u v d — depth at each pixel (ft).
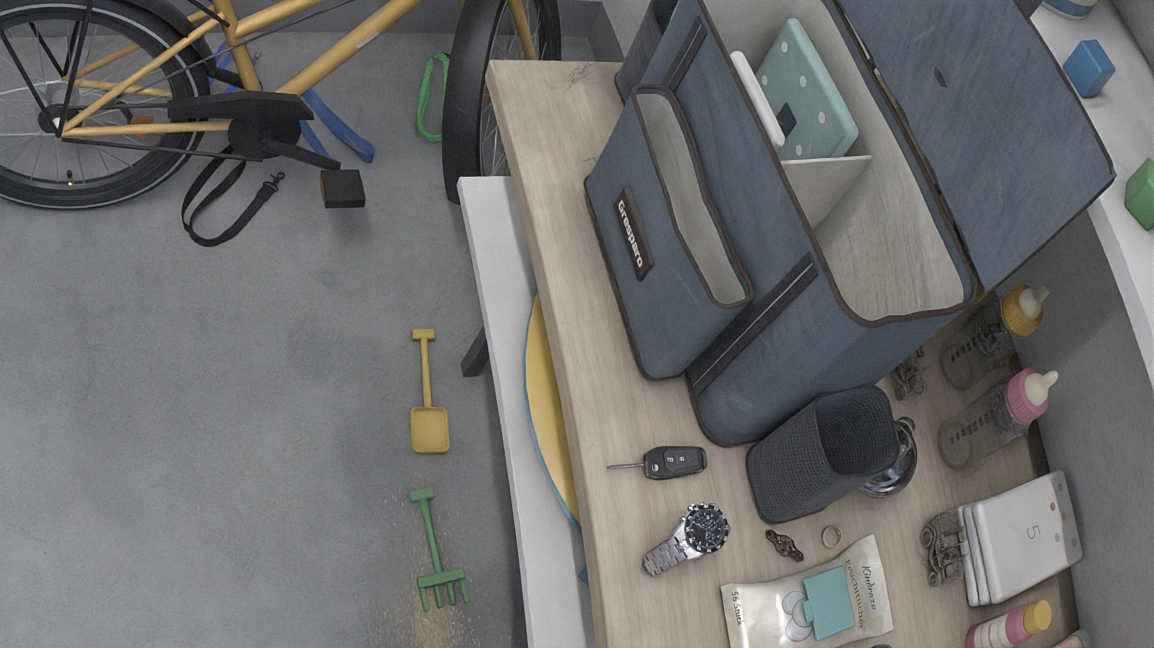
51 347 5.592
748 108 2.177
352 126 6.472
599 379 2.595
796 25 2.502
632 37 6.142
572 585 2.790
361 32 5.155
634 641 2.142
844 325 1.835
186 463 5.170
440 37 6.937
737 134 2.239
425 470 5.090
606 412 2.535
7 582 4.791
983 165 1.812
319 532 4.916
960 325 2.589
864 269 2.348
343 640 4.564
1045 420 2.297
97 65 5.556
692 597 2.192
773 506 2.234
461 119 4.951
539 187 2.988
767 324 2.112
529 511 2.952
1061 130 1.534
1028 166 1.648
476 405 5.298
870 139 2.287
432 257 5.873
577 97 3.203
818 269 1.906
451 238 5.948
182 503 5.038
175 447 5.225
